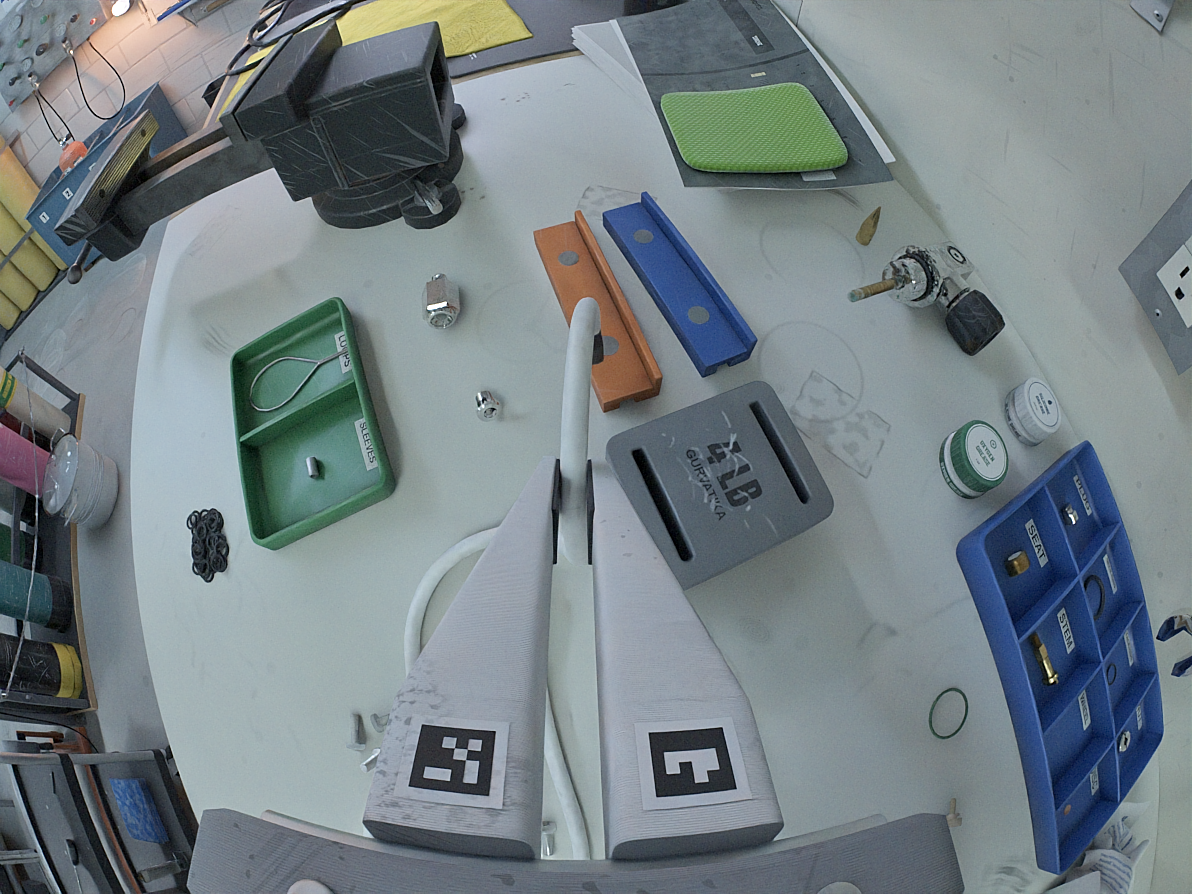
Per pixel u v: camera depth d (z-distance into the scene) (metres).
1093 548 0.205
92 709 0.869
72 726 0.832
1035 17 0.130
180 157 0.251
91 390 1.339
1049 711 0.175
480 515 0.237
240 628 0.212
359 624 0.217
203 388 0.266
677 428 0.222
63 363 1.408
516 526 0.111
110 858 0.641
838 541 0.231
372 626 0.217
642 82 0.339
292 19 0.561
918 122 0.284
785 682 0.207
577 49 0.407
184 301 0.297
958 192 0.284
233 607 0.216
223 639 0.209
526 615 0.084
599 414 0.256
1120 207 0.153
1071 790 0.144
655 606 0.088
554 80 0.382
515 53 0.403
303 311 0.285
